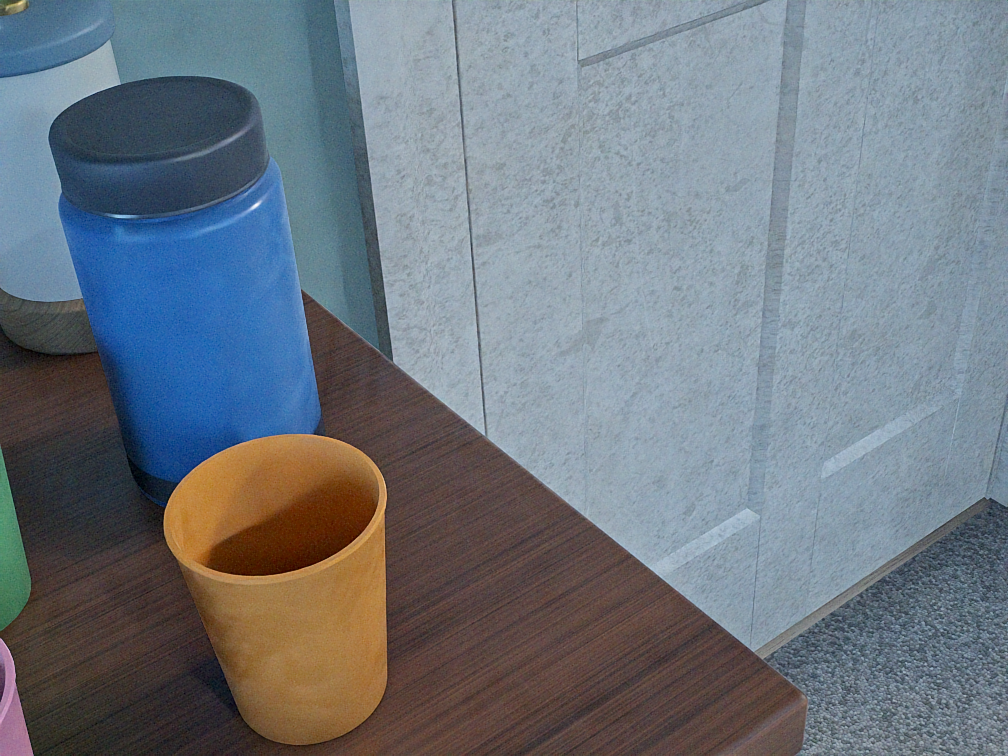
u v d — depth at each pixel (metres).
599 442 1.262
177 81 0.530
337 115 0.895
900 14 1.245
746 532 1.487
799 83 1.184
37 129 0.606
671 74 1.094
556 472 1.225
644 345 1.237
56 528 0.566
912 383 1.588
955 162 1.422
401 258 0.959
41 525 0.569
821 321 1.383
